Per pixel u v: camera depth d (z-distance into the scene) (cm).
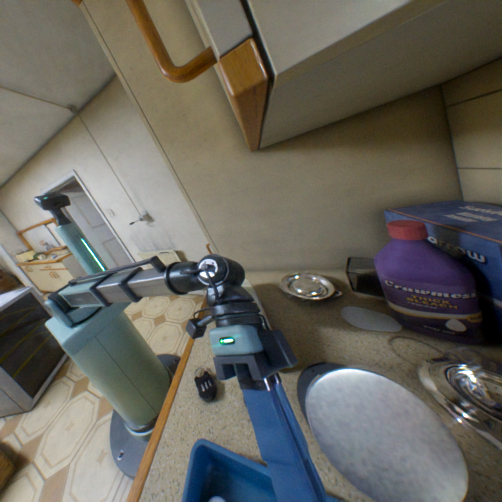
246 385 16.4
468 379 20.8
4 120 118.5
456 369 21.5
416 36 8.6
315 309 37.2
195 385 30.1
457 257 24.1
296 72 8.4
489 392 19.7
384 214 37.9
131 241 174.2
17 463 81.1
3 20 65.9
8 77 88.9
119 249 251.7
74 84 106.7
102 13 44.8
